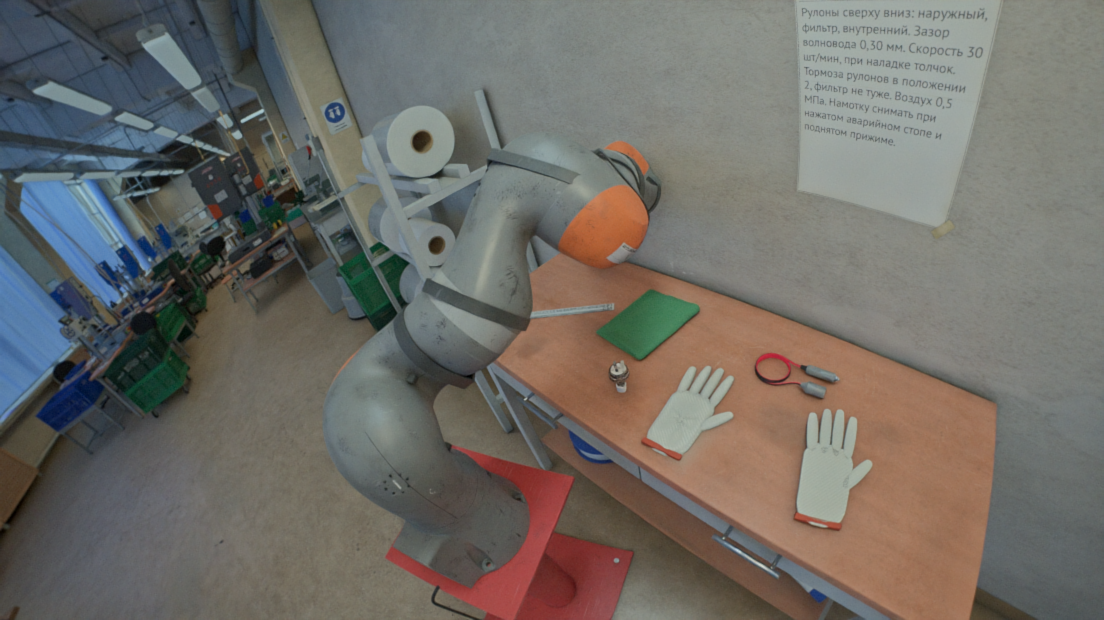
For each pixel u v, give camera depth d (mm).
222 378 2937
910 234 506
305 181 3708
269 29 1857
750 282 877
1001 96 292
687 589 1069
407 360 482
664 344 873
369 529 1503
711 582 1063
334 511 1605
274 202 4444
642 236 492
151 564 1378
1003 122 305
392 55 1477
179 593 1233
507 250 460
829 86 483
